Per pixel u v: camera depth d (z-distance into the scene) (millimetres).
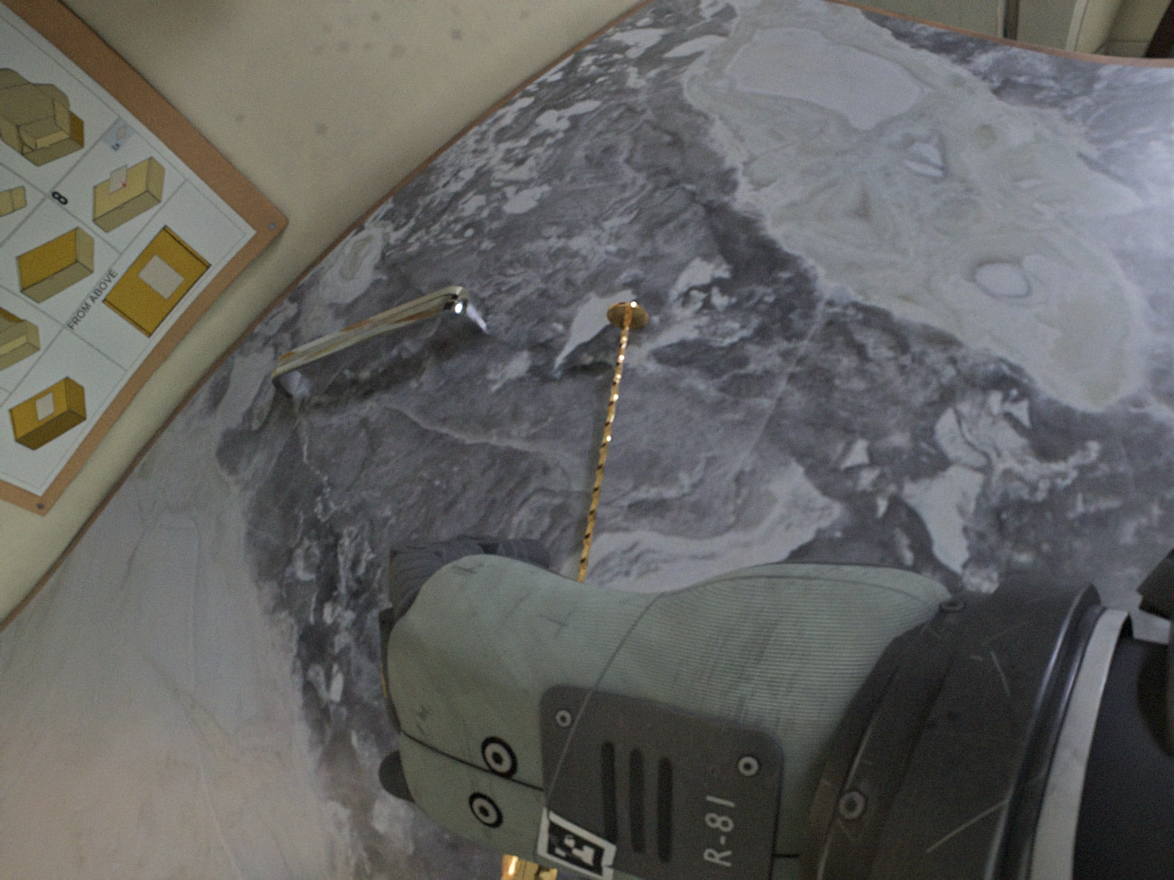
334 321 524
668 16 557
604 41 582
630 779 87
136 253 511
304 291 585
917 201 316
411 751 118
